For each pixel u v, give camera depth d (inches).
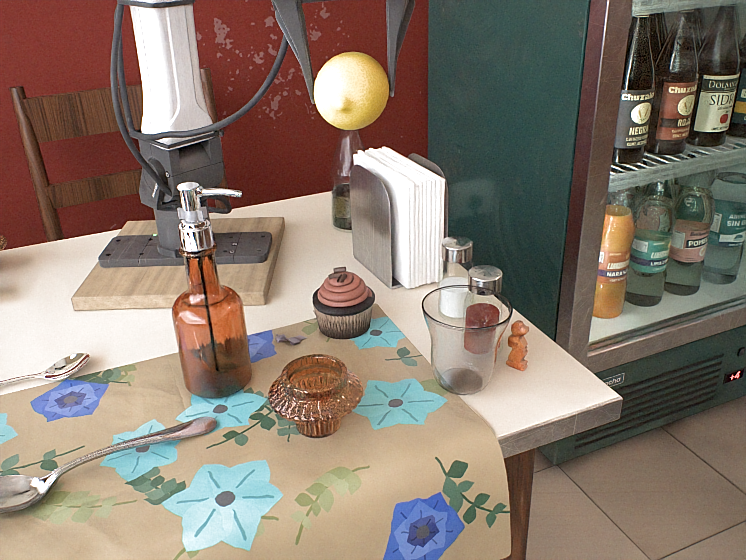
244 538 20.98
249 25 61.49
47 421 25.42
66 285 34.37
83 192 55.21
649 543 57.18
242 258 34.17
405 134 71.98
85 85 58.20
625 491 62.08
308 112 66.86
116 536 20.47
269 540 21.21
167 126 30.54
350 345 29.10
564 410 25.20
